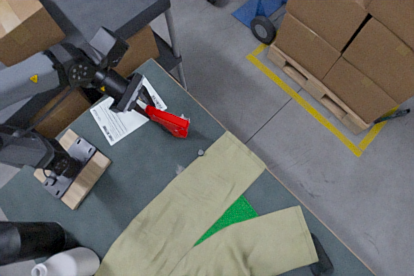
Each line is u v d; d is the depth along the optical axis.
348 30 1.156
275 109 1.683
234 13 1.897
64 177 0.724
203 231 0.708
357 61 1.234
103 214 0.726
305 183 1.546
